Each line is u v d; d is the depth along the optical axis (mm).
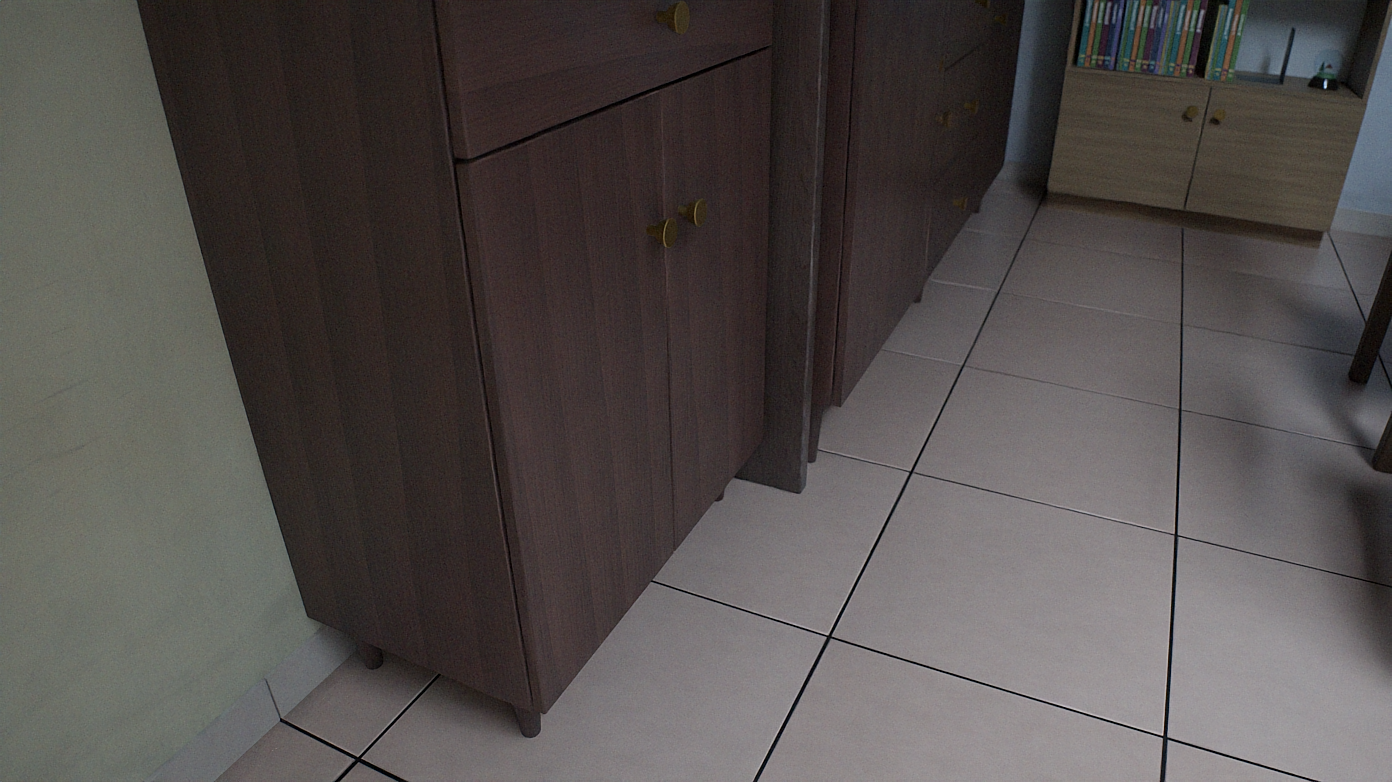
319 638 1135
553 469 892
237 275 868
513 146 731
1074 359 1920
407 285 770
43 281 744
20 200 713
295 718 1102
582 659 1036
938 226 1924
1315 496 1478
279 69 723
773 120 1233
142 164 804
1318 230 2443
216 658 999
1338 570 1313
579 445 929
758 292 1305
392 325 801
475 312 752
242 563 1009
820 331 1421
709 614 1264
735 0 1038
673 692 1142
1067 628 1227
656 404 1074
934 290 2245
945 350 1960
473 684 1013
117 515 854
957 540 1398
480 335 761
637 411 1033
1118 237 2586
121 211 796
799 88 1196
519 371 804
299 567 1067
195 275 880
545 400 853
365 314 810
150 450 874
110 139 771
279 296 853
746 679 1159
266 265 841
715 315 1179
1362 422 1684
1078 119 2600
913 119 1525
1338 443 1622
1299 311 2138
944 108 1742
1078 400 1769
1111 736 1065
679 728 1092
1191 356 1931
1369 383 1820
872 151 1329
